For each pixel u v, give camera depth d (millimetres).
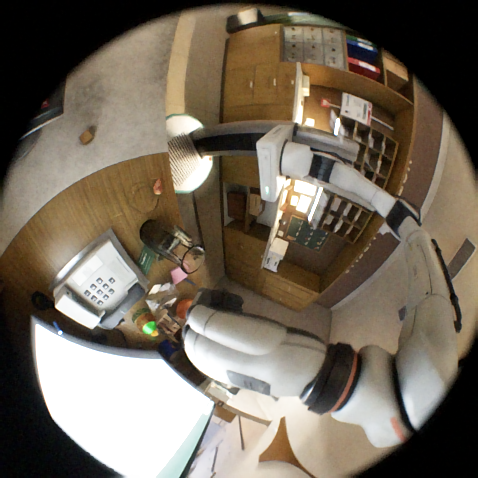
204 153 722
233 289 2652
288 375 52
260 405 1876
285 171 403
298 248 1865
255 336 73
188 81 317
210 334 83
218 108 759
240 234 1784
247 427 1276
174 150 561
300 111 593
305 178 521
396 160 320
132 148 142
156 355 455
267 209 1753
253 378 62
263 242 1649
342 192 452
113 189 154
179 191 770
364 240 920
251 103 613
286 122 358
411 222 91
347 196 449
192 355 91
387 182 533
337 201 1135
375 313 970
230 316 90
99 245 159
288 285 1914
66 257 86
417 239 67
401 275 706
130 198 201
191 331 98
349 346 53
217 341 82
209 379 634
